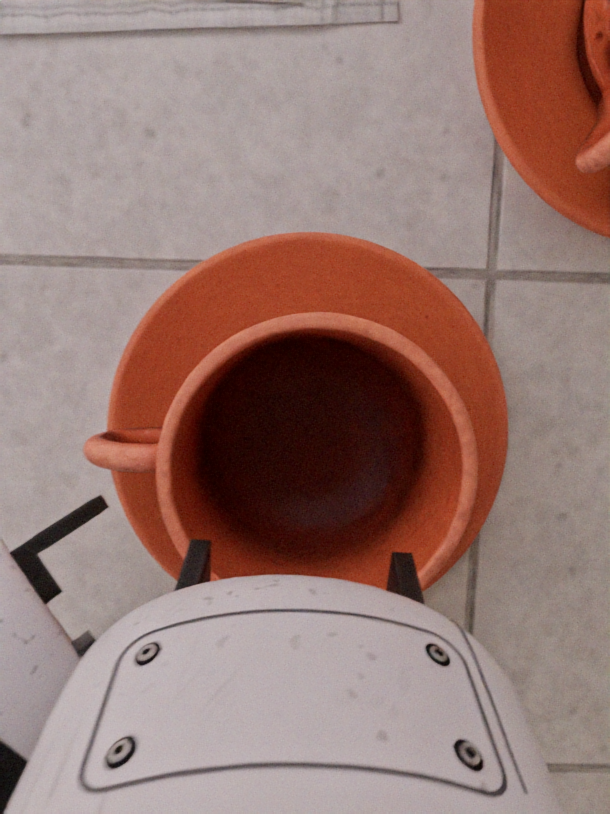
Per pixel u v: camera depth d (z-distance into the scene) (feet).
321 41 0.687
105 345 0.724
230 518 0.643
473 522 0.703
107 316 0.720
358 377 0.674
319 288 0.682
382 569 0.568
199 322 0.679
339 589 0.299
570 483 0.764
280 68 0.690
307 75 0.691
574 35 0.667
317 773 0.204
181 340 0.681
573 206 0.659
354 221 0.714
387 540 0.612
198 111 0.693
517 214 0.719
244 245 0.653
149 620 0.290
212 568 0.521
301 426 0.689
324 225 0.714
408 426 0.661
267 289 0.679
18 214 0.702
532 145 0.658
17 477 0.742
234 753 0.211
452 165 0.709
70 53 0.681
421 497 0.605
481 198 0.715
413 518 0.599
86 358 0.726
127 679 0.256
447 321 0.678
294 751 0.211
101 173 0.699
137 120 0.692
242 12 0.674
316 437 0.691
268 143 0.700
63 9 0.668
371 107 0.698
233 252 0.653
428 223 0.717
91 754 0.226
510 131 0.648
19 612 0.421
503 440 0.689
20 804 0.228
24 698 0.406
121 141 0.695
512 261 0.726
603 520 0.772
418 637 0.279
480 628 0.786
